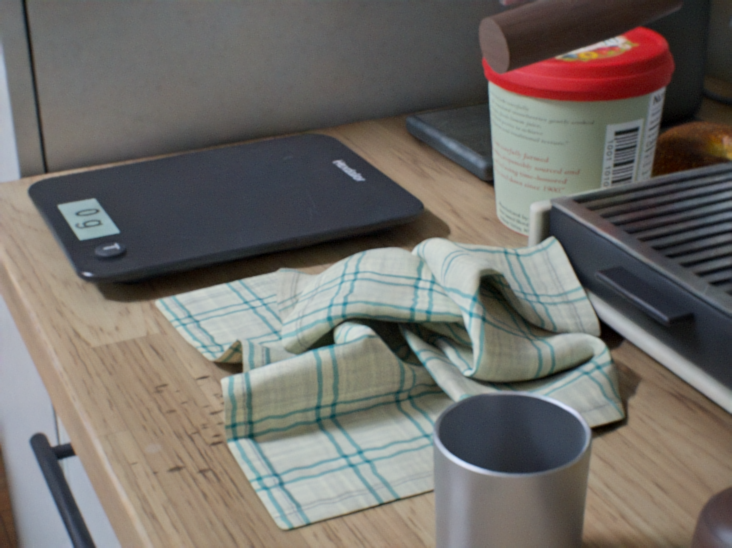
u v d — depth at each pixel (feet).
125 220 2.576
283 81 3.196
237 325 2.274
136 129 3.080
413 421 1.972
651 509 1.767
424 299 2.127
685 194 2.314
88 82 2.986
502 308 2.143
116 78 3.011
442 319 2.080
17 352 3.716
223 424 1.987
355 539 1.720
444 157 3.035
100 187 2.742
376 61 3.284
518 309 2.110
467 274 2.037
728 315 1.908
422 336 2.200
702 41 2.973
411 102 3.374
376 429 1.954
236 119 3.181
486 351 1.996
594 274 2.211
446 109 3.172
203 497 1.813
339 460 1.882
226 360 2.112
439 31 3.329
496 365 2.007
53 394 2.252
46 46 2.912
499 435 1.645
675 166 2.752
